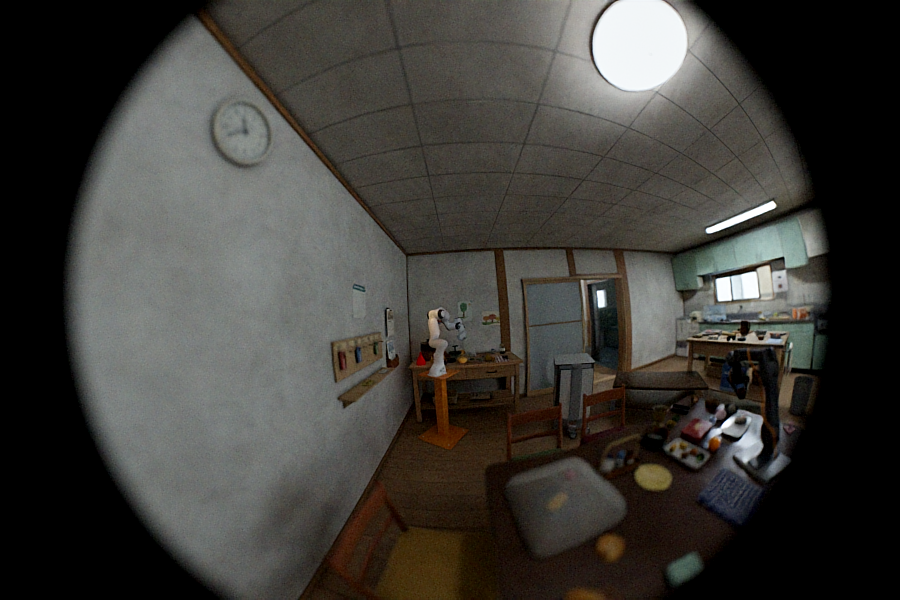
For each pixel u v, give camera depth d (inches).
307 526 15.82
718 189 26.01
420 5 8.15
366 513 15.46
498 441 69.37
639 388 57.36
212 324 14.31
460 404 94.50
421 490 43.63
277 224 26.43
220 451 9.97
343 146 35.05
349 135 32.23
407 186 55.59
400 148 39.28
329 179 41.13
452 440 72.82
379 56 15.94
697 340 48.38
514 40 13.43
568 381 64.06
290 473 19.60
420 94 24.97
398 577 9.09
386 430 66.14
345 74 17.75
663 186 39.88
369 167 44.45
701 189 31.51
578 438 58.62
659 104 14.61
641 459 16.47
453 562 12.33
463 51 16.37
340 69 16.49
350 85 20.25
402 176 50.41
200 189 10.76
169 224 7.60
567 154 39.28
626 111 20.57
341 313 48.59
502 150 41.06
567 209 69.49
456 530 27.94
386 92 23.49
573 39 10.49
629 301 112.19
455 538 17.29
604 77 14.89
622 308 112.02
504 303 118.14
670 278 110.87
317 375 35.47
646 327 109.24
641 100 16.20
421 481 47.95
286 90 16.35
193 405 8.99
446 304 120.60
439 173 50.50
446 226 87.72
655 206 53.58
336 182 44.55
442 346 78.78
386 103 26.01
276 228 26.30
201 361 11.80
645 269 113.81
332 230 44.86
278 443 20.16
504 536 12.09
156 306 6.68
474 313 119.07
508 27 11.30
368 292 66.77
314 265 38.04
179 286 9.77
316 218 37.90
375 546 12.72
